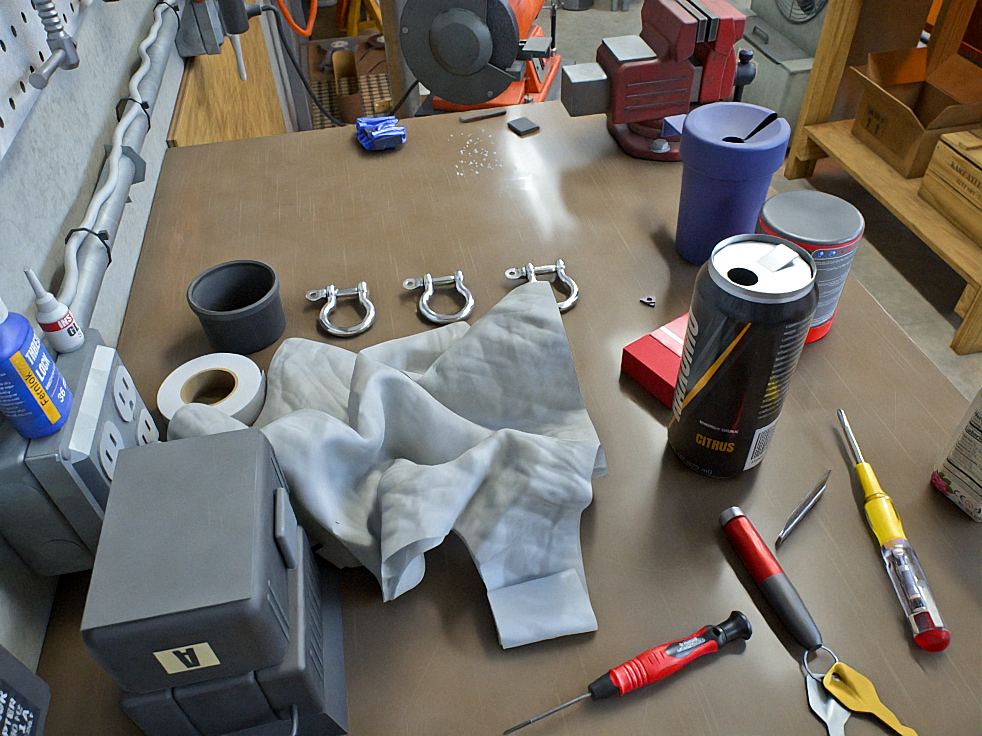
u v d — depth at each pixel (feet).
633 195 2.475
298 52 10.910
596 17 12.319
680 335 1.858
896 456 1.653
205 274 1.993
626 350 1.827
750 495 1.593
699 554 1.495
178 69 3.290
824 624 1.380
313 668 1.215
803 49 8.433
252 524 1.095
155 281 2.233
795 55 8.321
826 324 1.904
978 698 1.274
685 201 2.096
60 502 1.310
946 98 7.277
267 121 5.736
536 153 2.706
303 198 2.544
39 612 1.433
